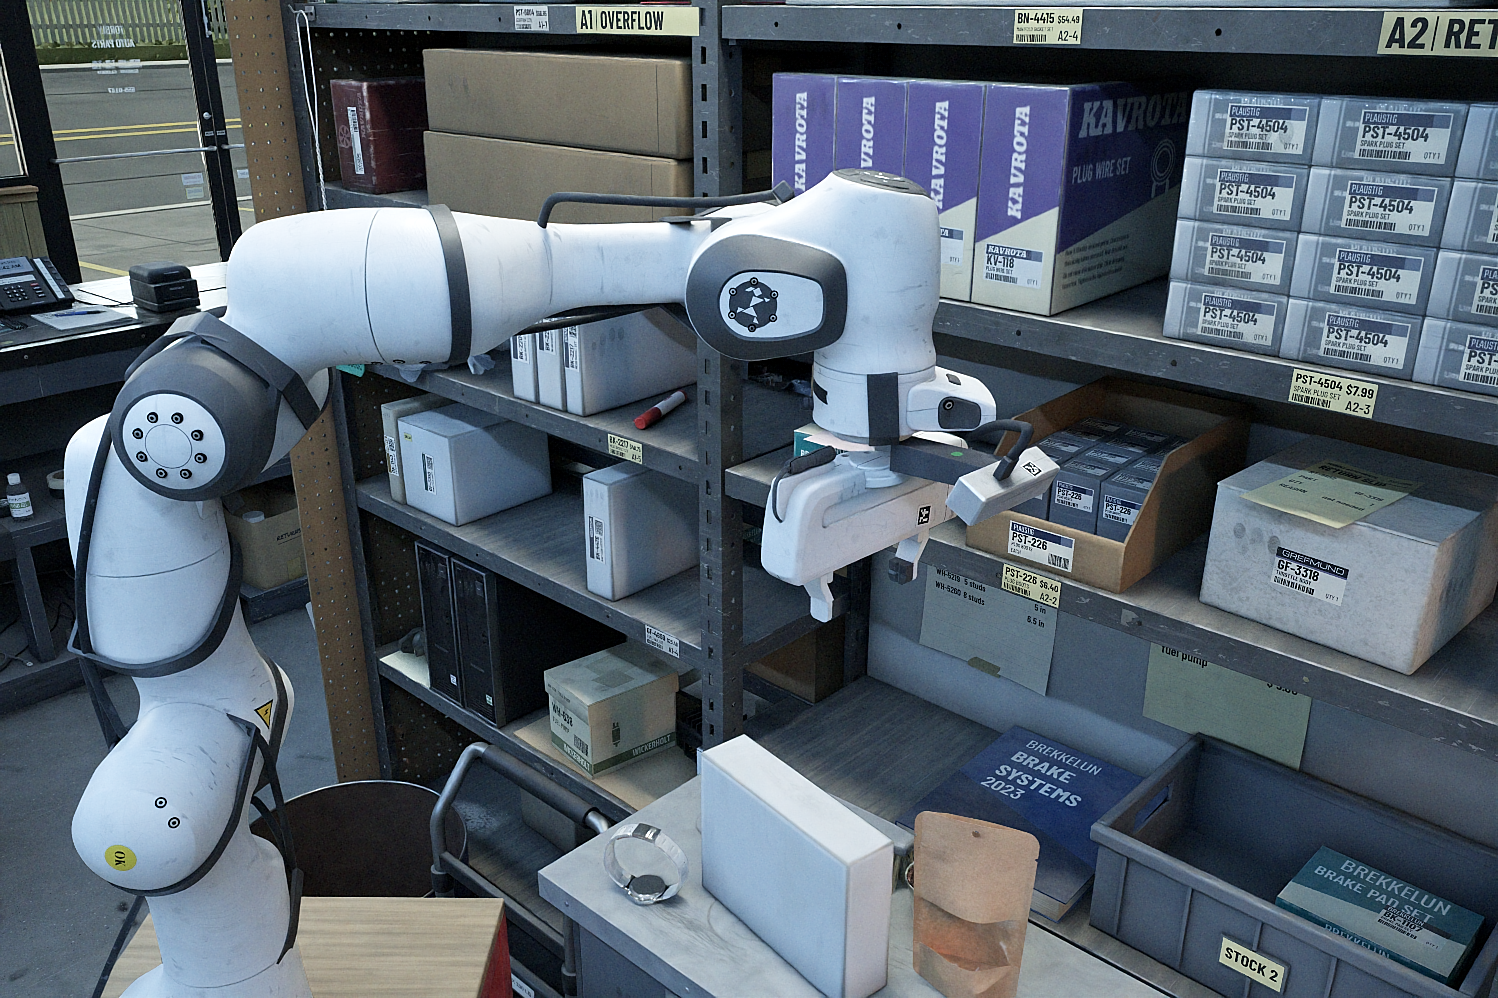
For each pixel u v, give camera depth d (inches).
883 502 36.69
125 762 37.19
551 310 37.05
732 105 53.01
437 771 98.02
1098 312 45.71
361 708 91.06
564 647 82.73
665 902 54.16
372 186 72.96
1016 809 58.38
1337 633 42.04
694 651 63.92
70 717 135.71
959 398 34.68
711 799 52.52
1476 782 50.56
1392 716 40.13
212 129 288.88
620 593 68.49
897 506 37.08
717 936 52.19
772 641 65.36
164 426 31.99
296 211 77.66
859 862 45.92
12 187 259.27
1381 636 40.96
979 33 43.40
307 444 82.35
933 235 33.27
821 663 76.32
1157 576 47.68
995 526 49.08
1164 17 38.93
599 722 73.90
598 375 65.72
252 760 39.93
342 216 33.58
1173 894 49.36
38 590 136.78
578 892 54.76
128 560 35.85
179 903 39.81
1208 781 57.30
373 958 50.75
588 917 54.11
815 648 75.49
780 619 66.51
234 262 33.39
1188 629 44.27
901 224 32.60
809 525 34.35
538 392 67.83
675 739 78.27
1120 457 50.41
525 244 35.35
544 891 56.16
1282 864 55.81
